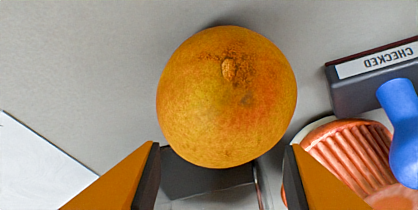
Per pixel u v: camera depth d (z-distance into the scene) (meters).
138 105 0.240
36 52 0.201
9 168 0.275
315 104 0.259
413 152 0.189
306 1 0.194
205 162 0.182
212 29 0.176
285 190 0.126
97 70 0.215
